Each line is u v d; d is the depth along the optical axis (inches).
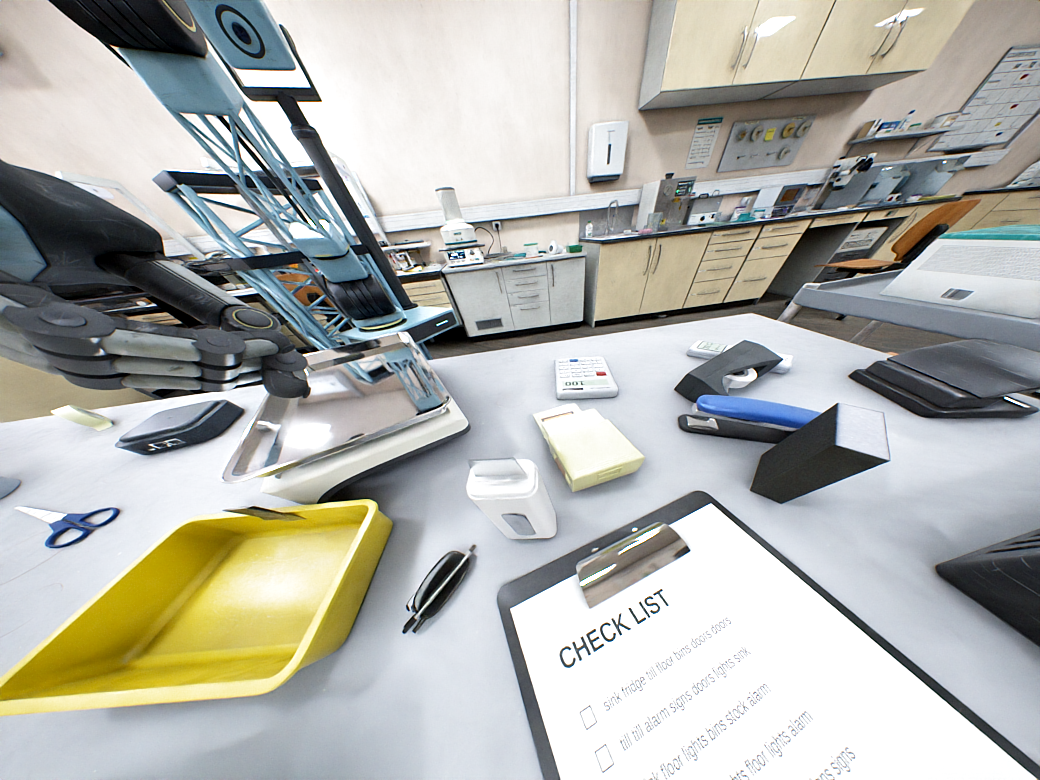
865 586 6.58
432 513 9.51
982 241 14.93
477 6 51.82
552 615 6.58
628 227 88.99
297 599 7.46
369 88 57.47
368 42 52.95
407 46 54.08
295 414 10.81
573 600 6.80
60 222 4.66
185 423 14.06
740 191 84.81
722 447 10.78
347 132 61.97
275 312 73.83
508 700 5.56
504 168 71.91
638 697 5.33
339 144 63.27
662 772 4.59
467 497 9.94
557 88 62.05
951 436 10.15
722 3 50.36
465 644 6.39
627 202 81.85
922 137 82.55
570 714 5.23
